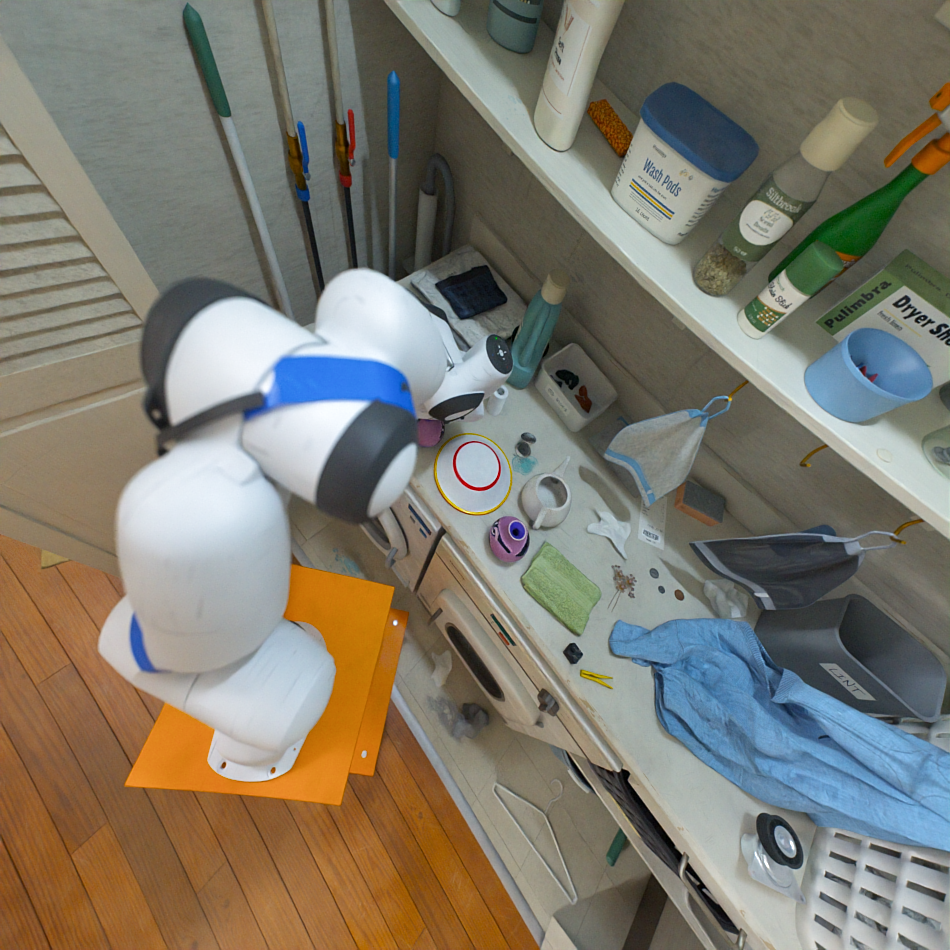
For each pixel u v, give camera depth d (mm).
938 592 935
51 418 861
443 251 1365
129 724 1401
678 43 783
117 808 1330
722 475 1091
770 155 763
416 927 1367
